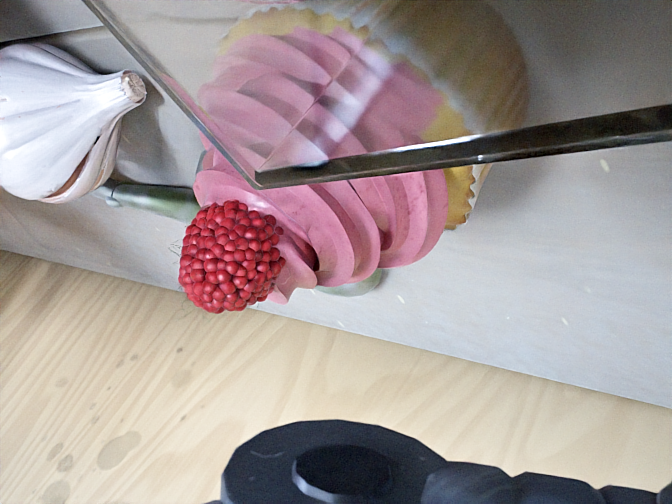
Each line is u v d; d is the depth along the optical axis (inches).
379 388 13.20
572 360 10.65
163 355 16.76
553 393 11.52
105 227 17.00
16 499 16.02
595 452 10.62
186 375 15.94
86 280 20.51
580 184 7.98
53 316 20.12
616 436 10.63
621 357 9.95
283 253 6.49
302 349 14.75
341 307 13.45
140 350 17.29
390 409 12.80
